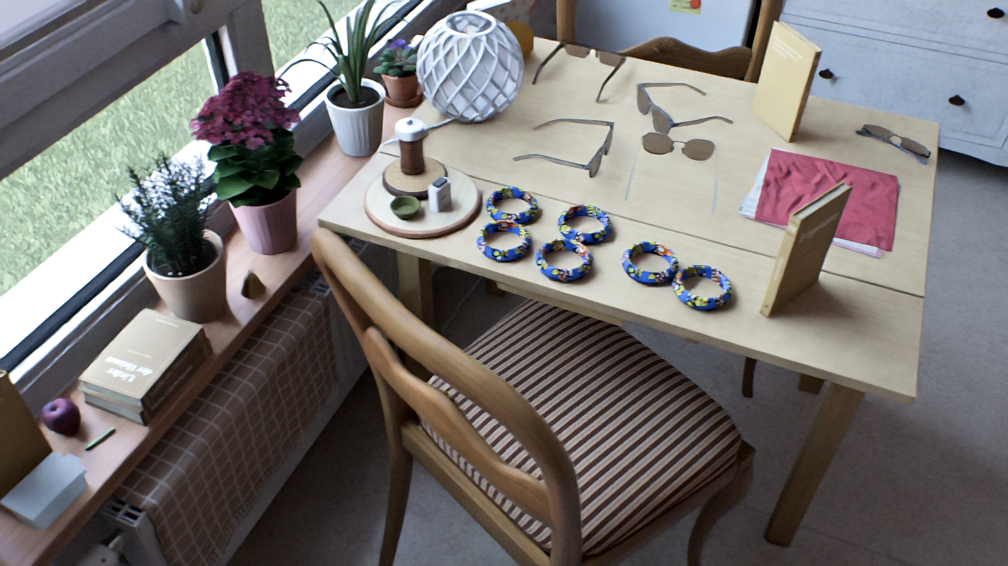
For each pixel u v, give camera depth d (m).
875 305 1.202
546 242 1.295
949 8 2.304
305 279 1.622
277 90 1.404
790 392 2.034
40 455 1.220
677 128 1.526
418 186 1.346
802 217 1.062
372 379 2.052
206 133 1.323
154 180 1.301
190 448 1.328
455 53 1.407
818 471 1.551
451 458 1.372
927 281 2.322
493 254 1.252
